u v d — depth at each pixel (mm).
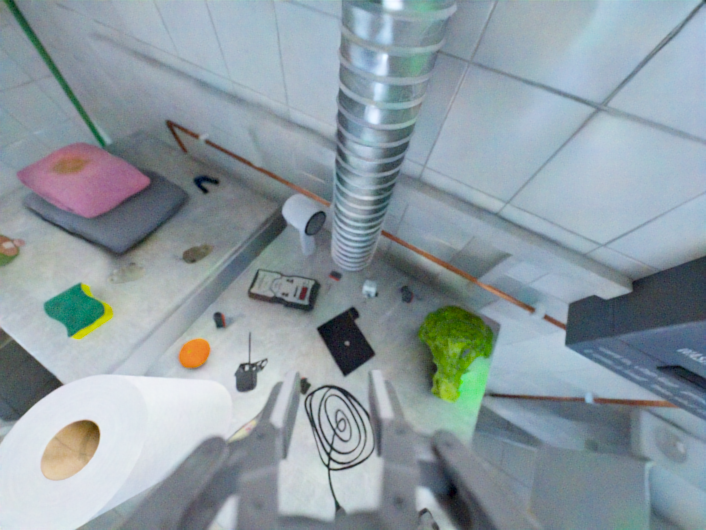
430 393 467
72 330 443
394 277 588
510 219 406
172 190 607
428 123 358
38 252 539
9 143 963
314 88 412
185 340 476
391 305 551
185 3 418
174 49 515
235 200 664
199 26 438
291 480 386
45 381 1206
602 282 368
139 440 220
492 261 499
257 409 429
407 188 426
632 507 516
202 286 555
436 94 325
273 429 97
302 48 371
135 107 812
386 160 295
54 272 520
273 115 493
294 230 631
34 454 209
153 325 485
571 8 218
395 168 319
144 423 227
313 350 487
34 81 943
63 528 190
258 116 487
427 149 390
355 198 357
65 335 461
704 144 238
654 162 265
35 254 536
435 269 622
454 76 300
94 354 450
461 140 352
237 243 596
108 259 546
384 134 264
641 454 548
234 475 87
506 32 250
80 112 889
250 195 678
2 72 872
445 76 305
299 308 508
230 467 86
